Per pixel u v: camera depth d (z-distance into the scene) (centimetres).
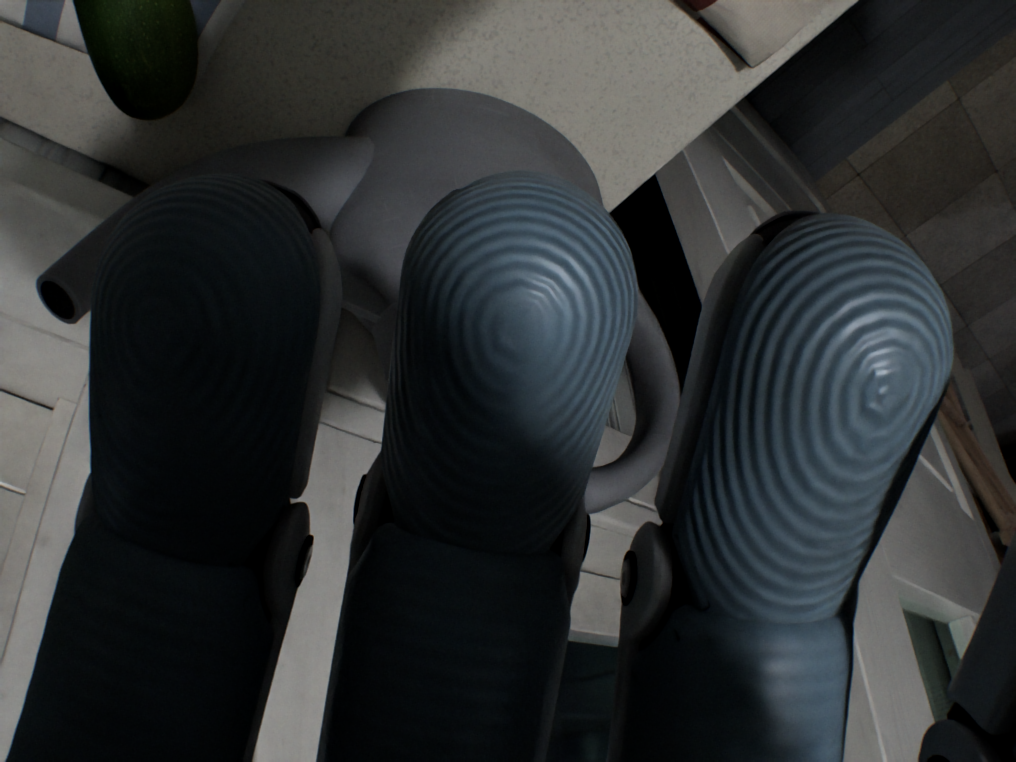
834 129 133.3
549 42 30.5
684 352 71.5
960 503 82.3
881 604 34.4
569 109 33.7
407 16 29.1
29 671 19.4
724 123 85.6
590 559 51.6
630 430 56.0
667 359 35.4
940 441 88.1
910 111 128.3
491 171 28.4
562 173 31.5
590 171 35.6
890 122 130.9
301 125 33.5
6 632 24.2
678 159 54.3
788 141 136.3
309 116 33.1
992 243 161.1
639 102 33.4
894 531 43.7
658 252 82.2
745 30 28.6
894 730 27.7
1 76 28.6
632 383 60.3
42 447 29.5
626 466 28.6
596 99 33.3
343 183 28.2
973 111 127.2
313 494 31.6
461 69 31.6
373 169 28.5
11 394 31.0
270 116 32.8
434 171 27.6
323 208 28.3
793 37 30.0
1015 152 135.9
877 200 149.6
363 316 26.8
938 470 76.6
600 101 33.4
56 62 28.5
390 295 27.0
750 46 29.4
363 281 27.2
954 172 141.6
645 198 90.1
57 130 31.6
